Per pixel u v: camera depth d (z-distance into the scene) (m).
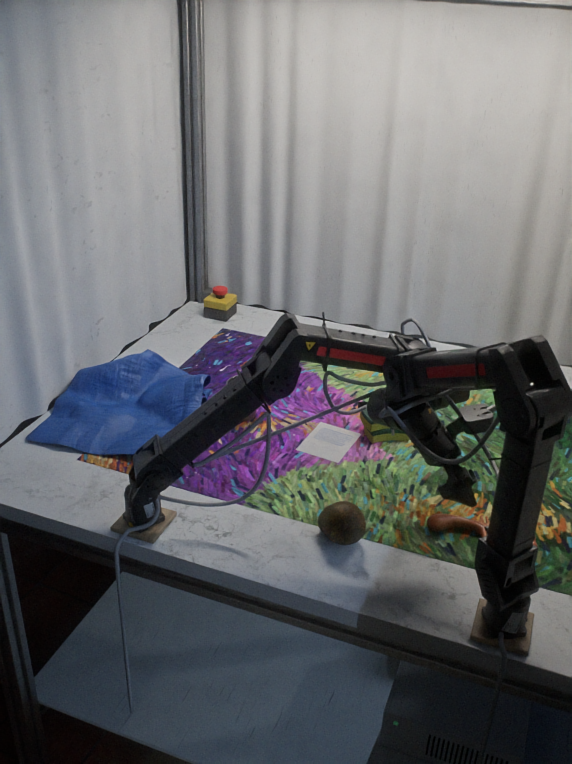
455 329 2.021
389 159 1.876
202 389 1.664
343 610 1.206
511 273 1.889
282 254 2.105
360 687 1.830
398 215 1.934
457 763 1.633
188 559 1.287
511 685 1.165
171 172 1.984
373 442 1.605
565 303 1.872
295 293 2.129
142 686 1.811
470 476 1.214
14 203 1.448
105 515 1.378
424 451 1.172
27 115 1.439
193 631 1.962
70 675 1.831
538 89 1.688
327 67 1.839
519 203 1.809
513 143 1.761
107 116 1.682
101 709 1.752
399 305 2.049
